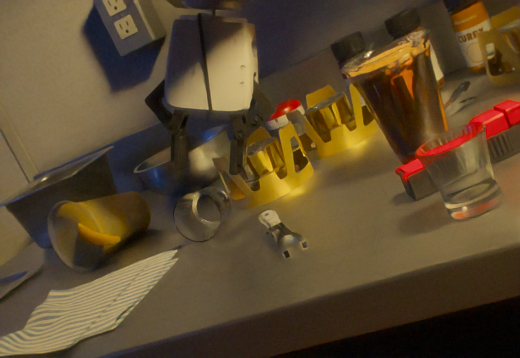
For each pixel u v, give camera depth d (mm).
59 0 1400
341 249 711
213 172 1231
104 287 939
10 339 867
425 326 1423
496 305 1362
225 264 827
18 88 1501
